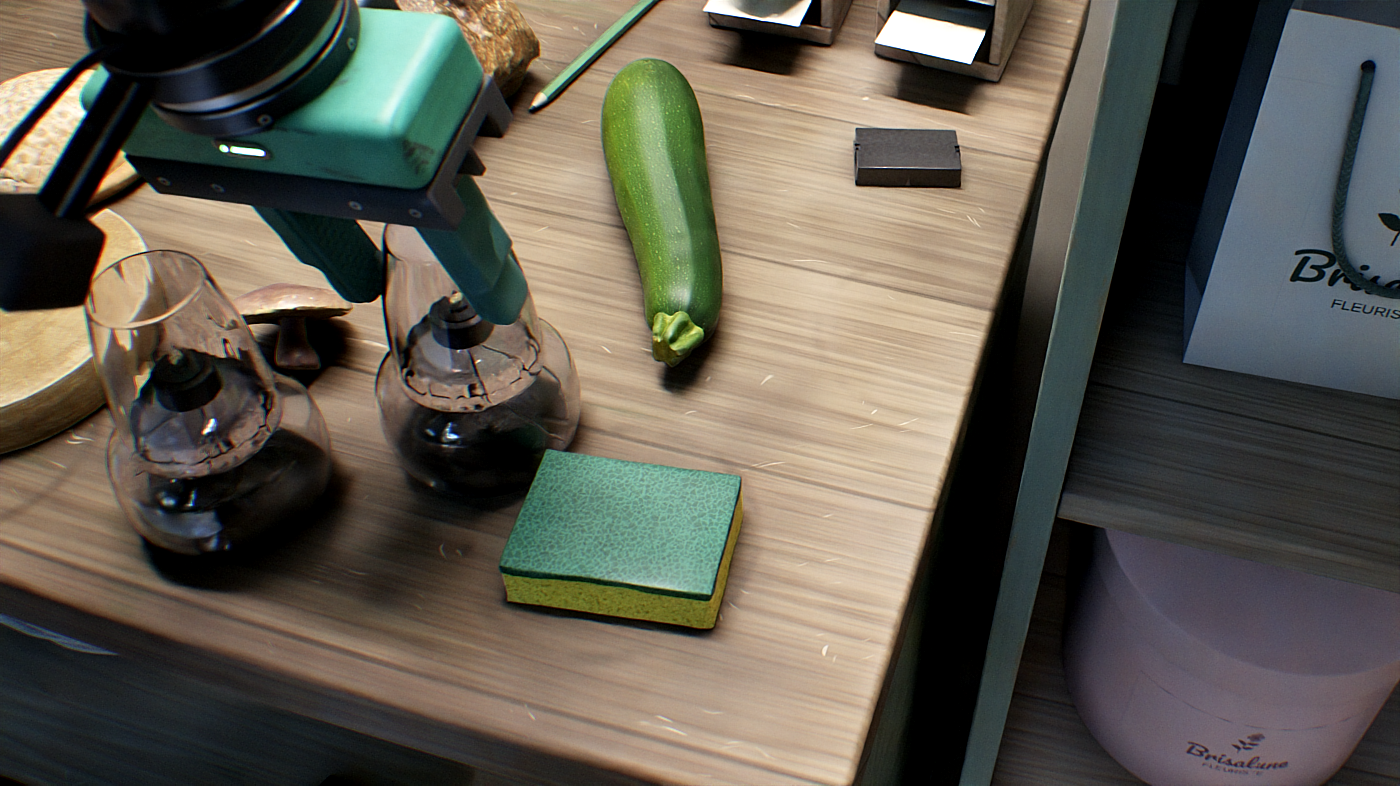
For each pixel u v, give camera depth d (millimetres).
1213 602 785
